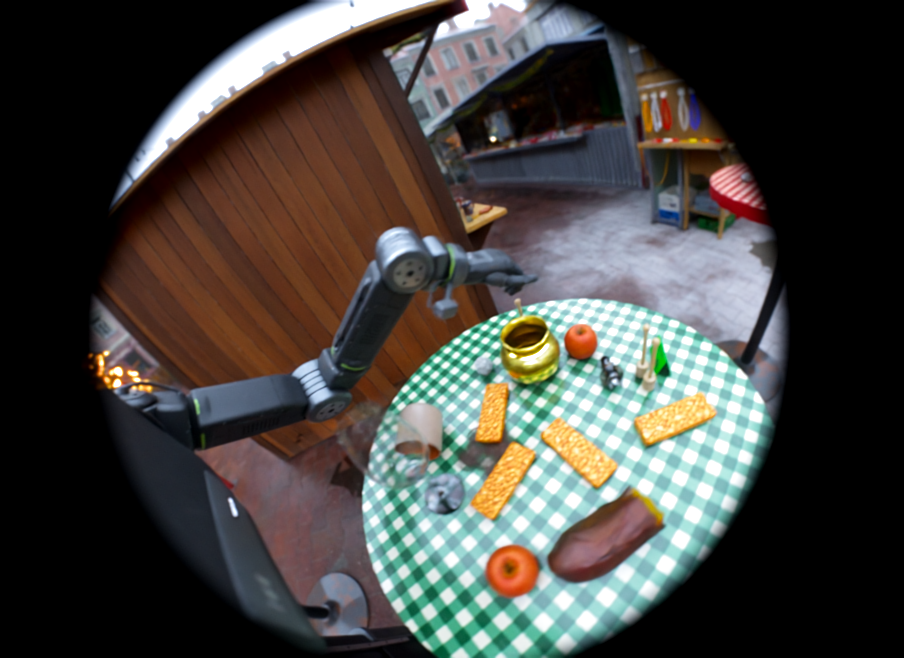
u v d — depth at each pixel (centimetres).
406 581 29.5
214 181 105.1
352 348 38.9
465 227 168.5
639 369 36.9
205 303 132.3
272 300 146.2
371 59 98.7
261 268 135.4
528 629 20.2
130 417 16.0
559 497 30.9
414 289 34.3
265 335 154.7
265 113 98.2
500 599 24.0
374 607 99.1
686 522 20.8
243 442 264.8
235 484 211.8
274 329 154.9
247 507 183.7
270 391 36.1
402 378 203.1
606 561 19.6
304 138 110.7
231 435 31.5
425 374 62.4
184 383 148.2
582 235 285.3
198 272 123.1
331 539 138.5
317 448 209.1
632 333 44.6
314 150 115.3
